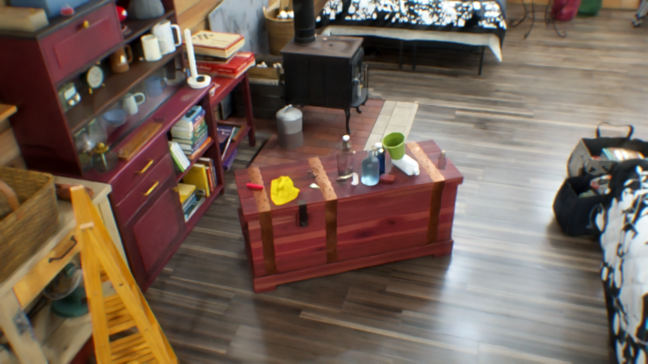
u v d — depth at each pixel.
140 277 2.811
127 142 2.700
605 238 2.838
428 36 4.852
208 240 3.257
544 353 2.526
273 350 2.594
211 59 3.611
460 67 5.138
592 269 2.949
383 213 2.812
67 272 2.385
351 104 4.089
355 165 2.900
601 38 5.592
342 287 2.908
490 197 3.498
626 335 2.239
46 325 2.433
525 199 3.468
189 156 3.204
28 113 2.345
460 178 2.784
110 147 2.662
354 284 2.923
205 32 3.781
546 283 2.879
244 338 2.658
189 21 3.730
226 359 2.562
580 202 3.029
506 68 5.083
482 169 3.757
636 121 4.209
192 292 2.918
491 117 4.342
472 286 2.881
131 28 2.757
